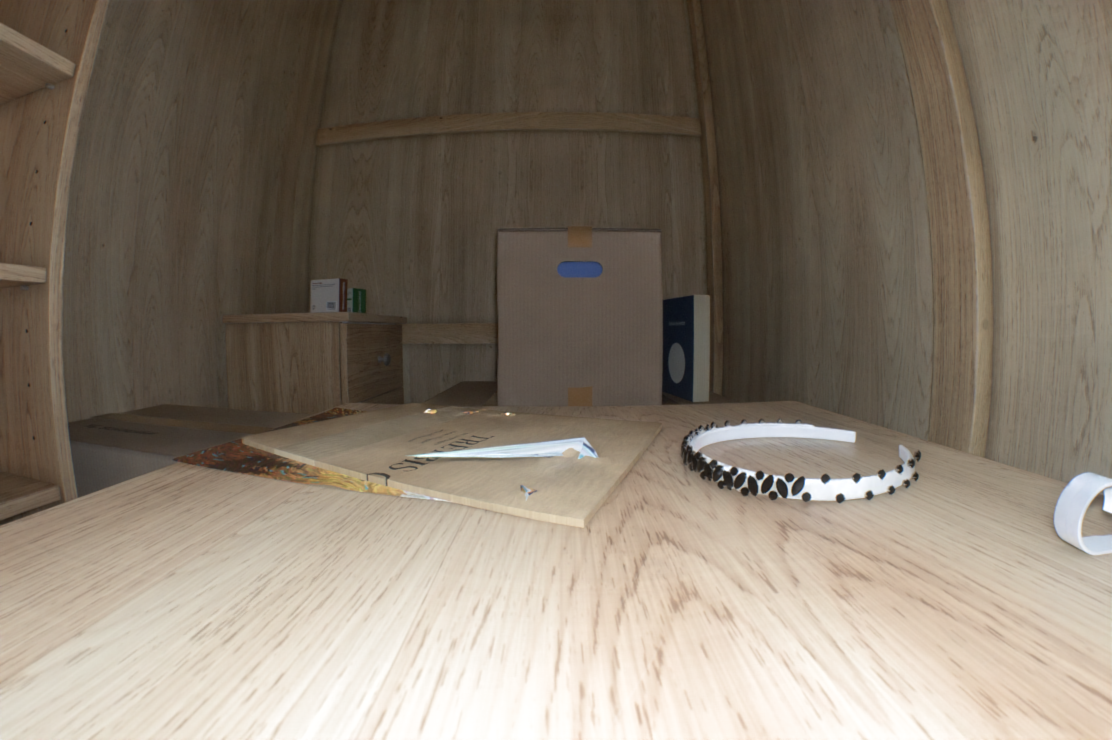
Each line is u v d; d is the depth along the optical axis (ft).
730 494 0.707
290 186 4.279
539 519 0.626
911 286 1.884
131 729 0.175
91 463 1.397
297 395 3.159
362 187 4.794
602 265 2.839
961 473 0.666
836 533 0.520
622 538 0.565
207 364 3.105
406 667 0.302
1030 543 0.384
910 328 1.900
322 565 0.451
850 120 2.250
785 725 0.230
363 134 4.712
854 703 0.236
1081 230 0.960
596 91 4.814
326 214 4.793
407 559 0.490
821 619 0.346
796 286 3.106
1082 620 0.238
